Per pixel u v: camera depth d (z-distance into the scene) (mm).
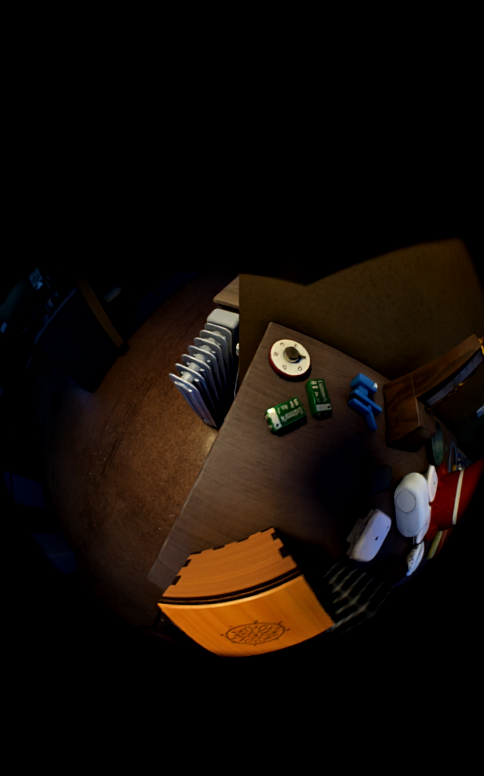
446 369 59
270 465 158
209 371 521
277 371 210
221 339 565
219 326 582
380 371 224
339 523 109
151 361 1241
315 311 221
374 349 203
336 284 168
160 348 1314
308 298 210
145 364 1225
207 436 945
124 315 1327
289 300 230
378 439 160
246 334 343
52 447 654
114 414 976
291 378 207
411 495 67
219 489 143
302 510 127
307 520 120
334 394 201
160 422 976
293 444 169
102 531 440
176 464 841
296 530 114
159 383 1132
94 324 873
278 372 210
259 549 82
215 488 144
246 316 301
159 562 81
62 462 627
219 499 137
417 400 113
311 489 140
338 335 230
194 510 129
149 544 510
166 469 818
